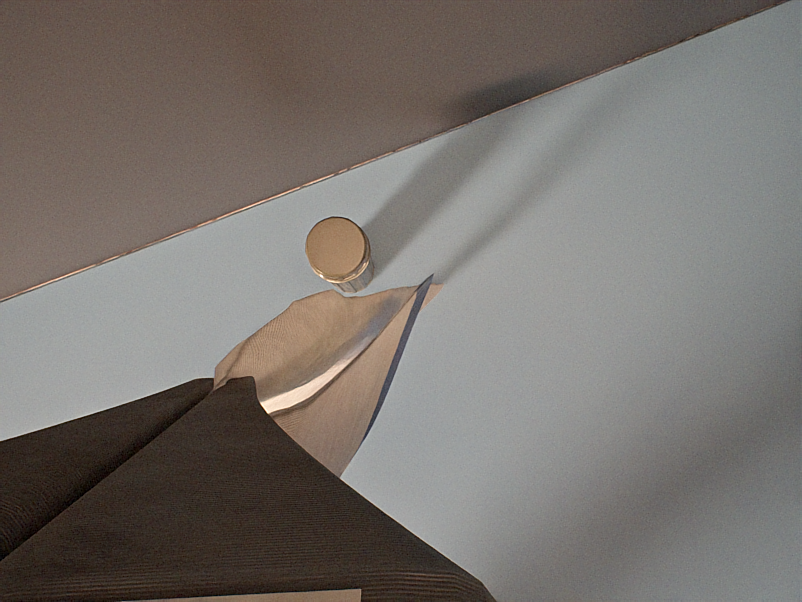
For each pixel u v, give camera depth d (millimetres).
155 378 371
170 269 376
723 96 381
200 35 201
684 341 368
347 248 292
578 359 368
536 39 302
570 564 358
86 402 370
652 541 358
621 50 361
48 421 369
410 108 325
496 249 375
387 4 224
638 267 373
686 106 381
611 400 366
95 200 291
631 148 379
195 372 371
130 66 203
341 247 292
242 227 378
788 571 356
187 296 375
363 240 293
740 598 355
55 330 374
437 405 367
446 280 374
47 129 221
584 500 361
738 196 376
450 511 361
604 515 360
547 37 304
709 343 368
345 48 243
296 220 378
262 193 366
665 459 362
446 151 381
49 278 371
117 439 66
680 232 374
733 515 359
